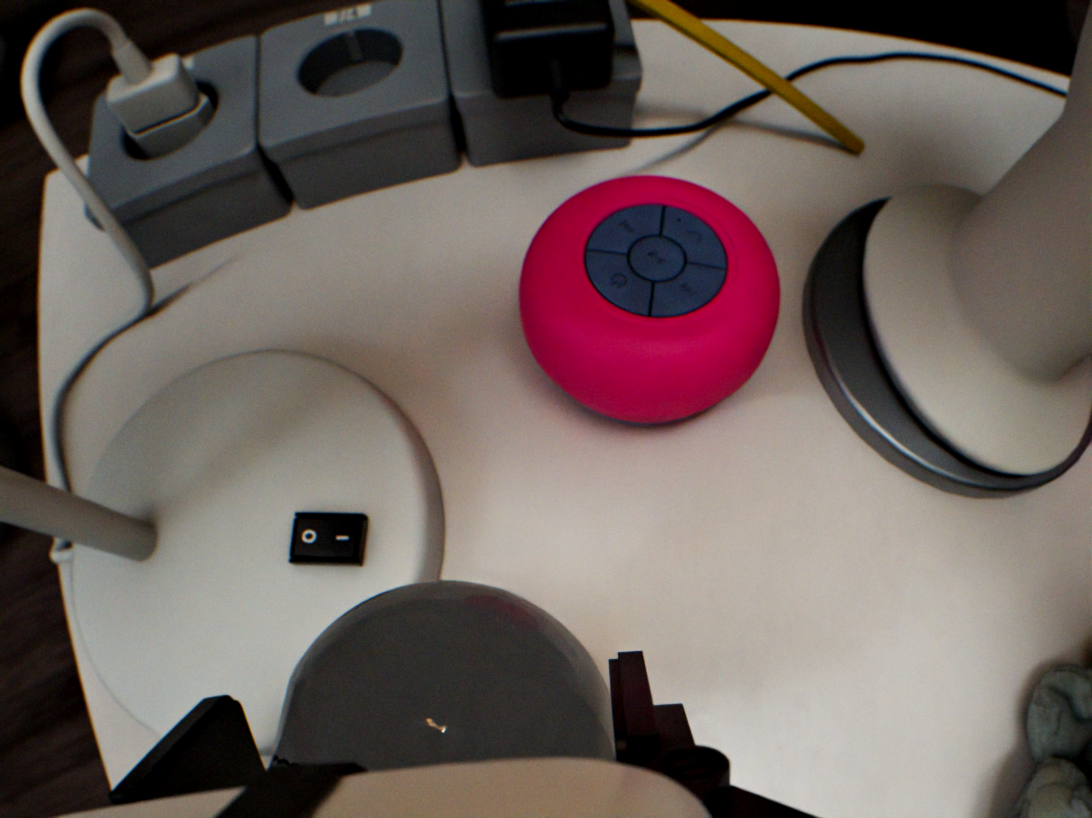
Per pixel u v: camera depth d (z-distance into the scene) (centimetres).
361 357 17.4
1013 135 22.6
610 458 20.9
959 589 25.9
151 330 14.2
